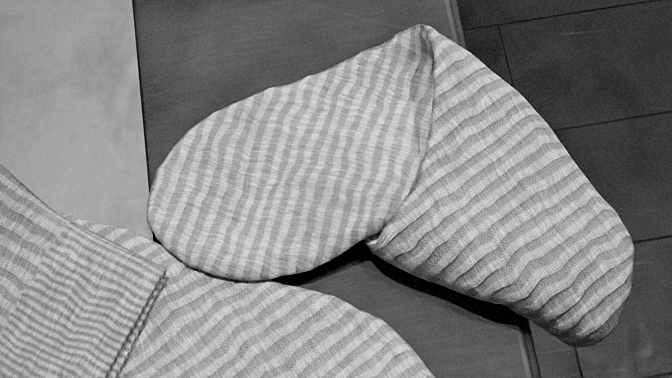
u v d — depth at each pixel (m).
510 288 0.452
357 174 0.471
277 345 0.452
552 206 0.464
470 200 0.459
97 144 0.488
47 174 0.483
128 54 0.506
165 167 0.481
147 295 0.452
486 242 0.454
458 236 0.454
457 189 0.460
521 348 0.456
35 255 0.458
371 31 0.514
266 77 0.505
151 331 0.450
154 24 0.516
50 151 0.487
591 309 0.454
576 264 0.456
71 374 0.437
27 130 0.491
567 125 1.410
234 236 0.468
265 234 0.469
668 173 1.383
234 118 0.492
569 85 1.432
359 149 0.478
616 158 1.392
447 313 0.461
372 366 0.448
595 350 1.296
